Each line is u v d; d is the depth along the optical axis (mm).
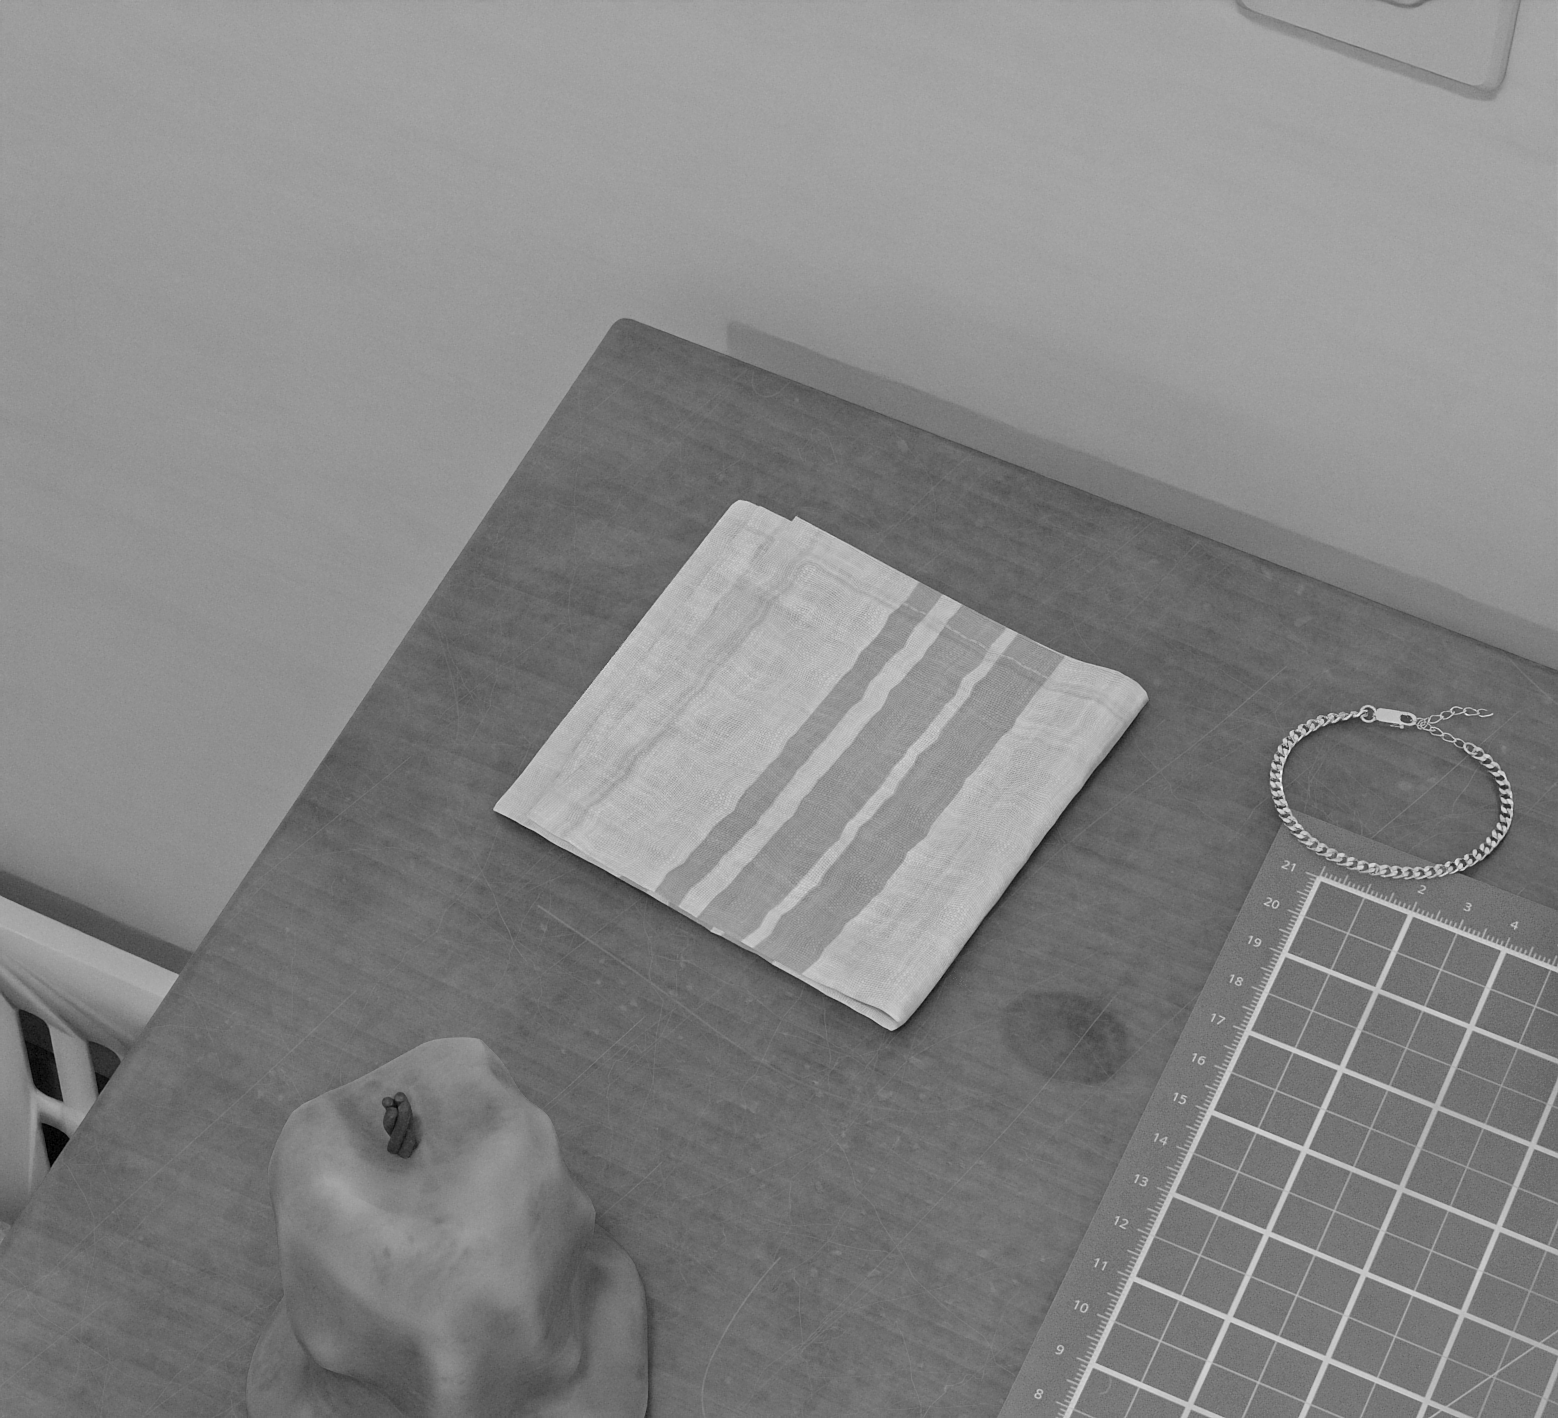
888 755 1068
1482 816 1060
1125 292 1097
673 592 1101
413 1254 869
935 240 1117
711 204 1151
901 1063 1020
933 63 1061
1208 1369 967
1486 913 1040
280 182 1242
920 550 1112
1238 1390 964
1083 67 1036
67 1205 999
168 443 1395
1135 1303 978
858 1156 1005
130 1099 1016
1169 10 1006
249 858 1616
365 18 1159
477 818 1063
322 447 1350
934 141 1085
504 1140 880
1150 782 1067
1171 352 1107
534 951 1039
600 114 1143
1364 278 1048
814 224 1137
